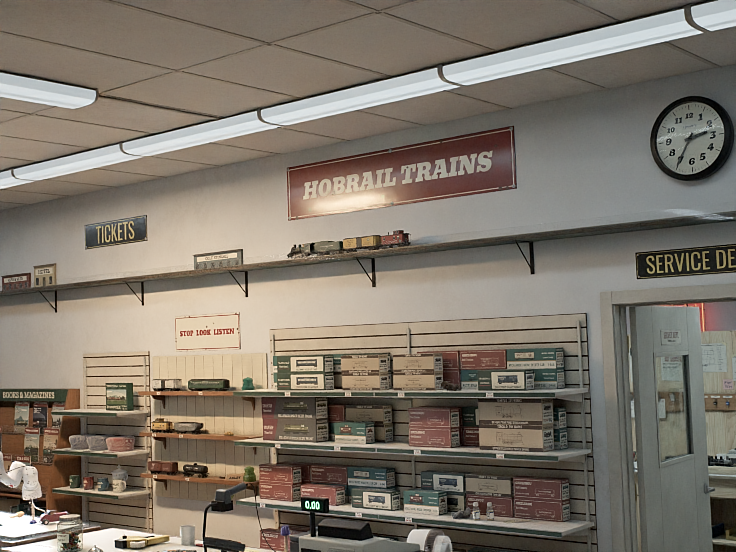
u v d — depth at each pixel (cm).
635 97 555.6
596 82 549.8
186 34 440.9
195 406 769.4
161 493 791.3
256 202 736.3
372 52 478.3
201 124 609.4
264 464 692.2
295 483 675.0
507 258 603.5
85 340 859.5
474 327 615.0
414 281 645.8
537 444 557.7
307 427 663.5
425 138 643.4
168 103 562.7
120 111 577.3
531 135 595.6
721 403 797.1
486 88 554.5
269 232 727.3
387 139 662.5
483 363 597.7
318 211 697.9
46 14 408.5
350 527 430.2
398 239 636.0
